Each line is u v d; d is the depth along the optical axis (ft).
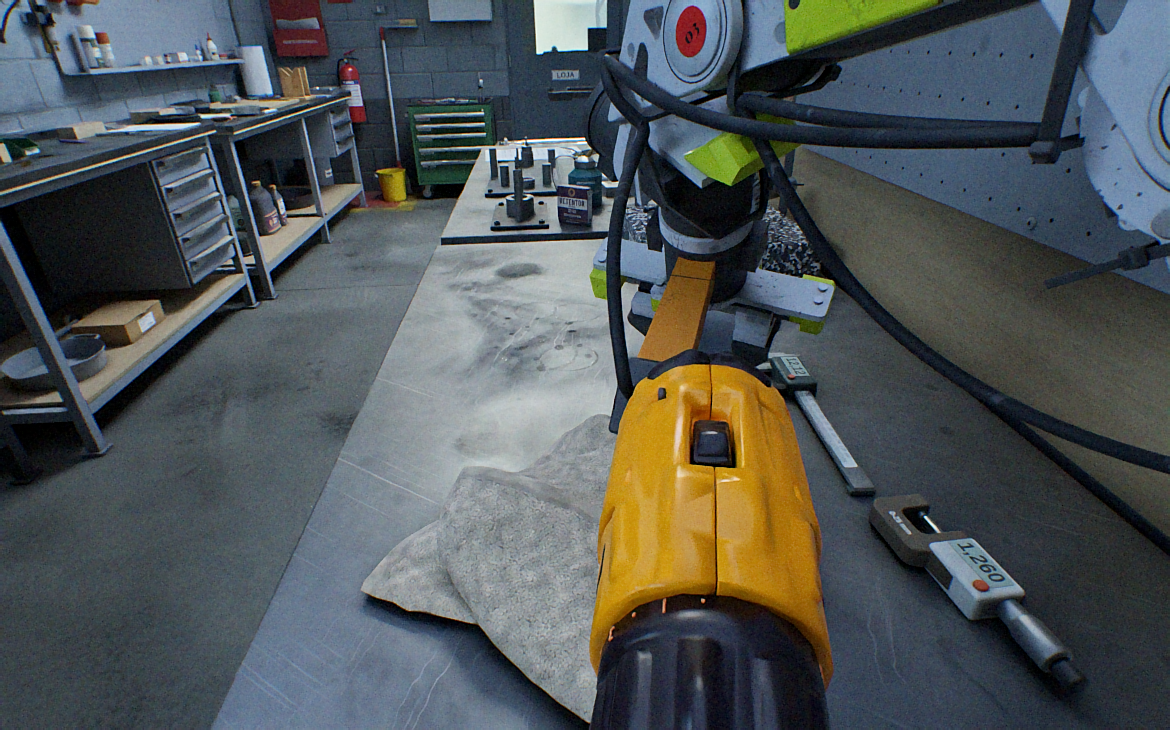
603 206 4.321
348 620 1.266
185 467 6.731
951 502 1.546
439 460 1.743
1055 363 1.719
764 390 0.699
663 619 0.431
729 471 0.531
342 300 11.006
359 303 10.864
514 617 1.154
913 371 2.144
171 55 12.075
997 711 1.071
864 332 2.430
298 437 7.201
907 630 1.219
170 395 8.127
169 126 9.074
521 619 1.149
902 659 1.163
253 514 6.036
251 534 5.789
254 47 14.616
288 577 1.371
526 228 3.832
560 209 3.918
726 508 0.491
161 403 7.949
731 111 1.093
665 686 0.391
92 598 5.153
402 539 1.469
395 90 17.822
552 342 2.405
